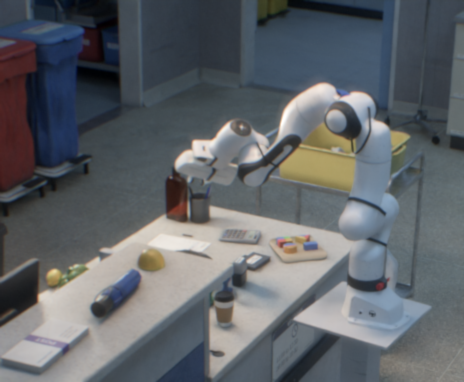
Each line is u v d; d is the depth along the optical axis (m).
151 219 6.278
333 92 3.431
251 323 3.676
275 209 6.520
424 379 4.919
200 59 8.710
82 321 2.851
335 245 4.271
